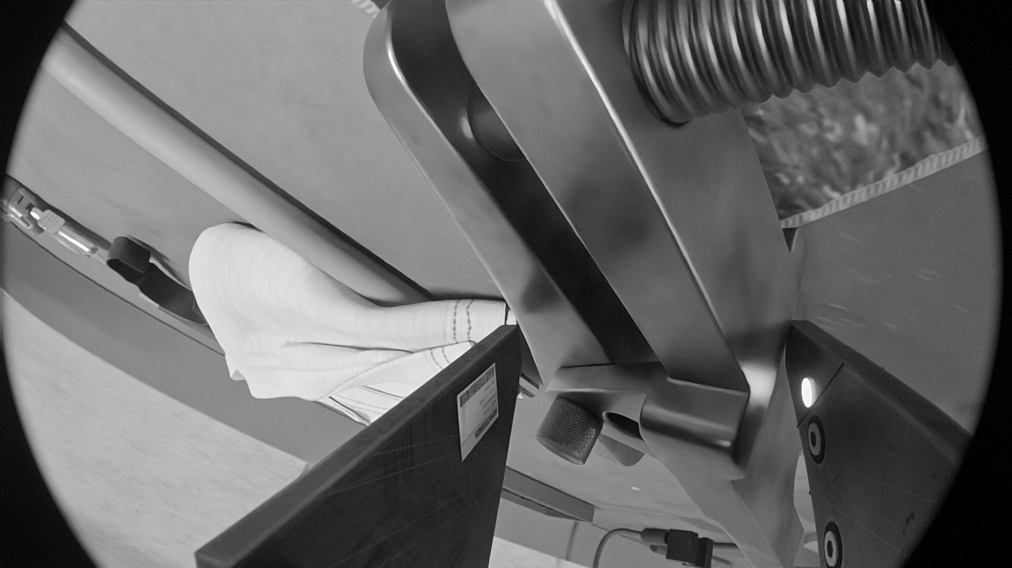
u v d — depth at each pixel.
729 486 0.073
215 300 0.179
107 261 0.218
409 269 0.164
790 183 0.085
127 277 0.232
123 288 0.348
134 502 0.343
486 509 0.078
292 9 0.088
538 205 0.081
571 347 0.101
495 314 0.150
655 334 0.070
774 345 0.075
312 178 0.135
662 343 0.071
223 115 0.123
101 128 0.149
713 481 0.075
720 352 0.064
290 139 0.123
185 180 0.161
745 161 0.066
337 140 0.118
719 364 0.066
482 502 0.076
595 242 0.061
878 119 0.069
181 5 0.093
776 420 0.088
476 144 0.072
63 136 0.164
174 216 0.191
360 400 0.225
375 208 0.138
